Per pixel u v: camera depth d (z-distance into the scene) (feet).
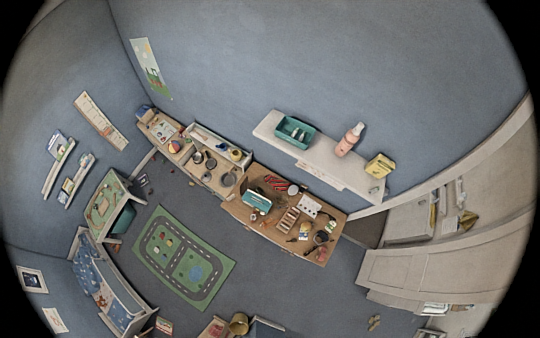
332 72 1.215
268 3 0.912
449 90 0.557
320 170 1.703
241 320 3.188
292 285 4.377
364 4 0.565
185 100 3.304
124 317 1.991
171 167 6.188
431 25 0.337
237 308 3.858
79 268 2.221
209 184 4.220
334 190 2.803
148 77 3.412
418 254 2.393
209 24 1.342
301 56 1.251
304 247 2.831
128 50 2.705
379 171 1.555
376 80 1.010
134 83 3.836
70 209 2.630
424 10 0.289
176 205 5.461
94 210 3.505
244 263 4.703
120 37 2.294
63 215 2.259
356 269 4.584
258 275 4.525
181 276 4.202
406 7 0.376
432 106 0.775
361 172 1.683
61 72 1.091
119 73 3.075
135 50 2.536
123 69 3.127
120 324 1.725
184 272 4.295
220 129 3.490
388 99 1.059
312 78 1.389
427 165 1.170
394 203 1.920
